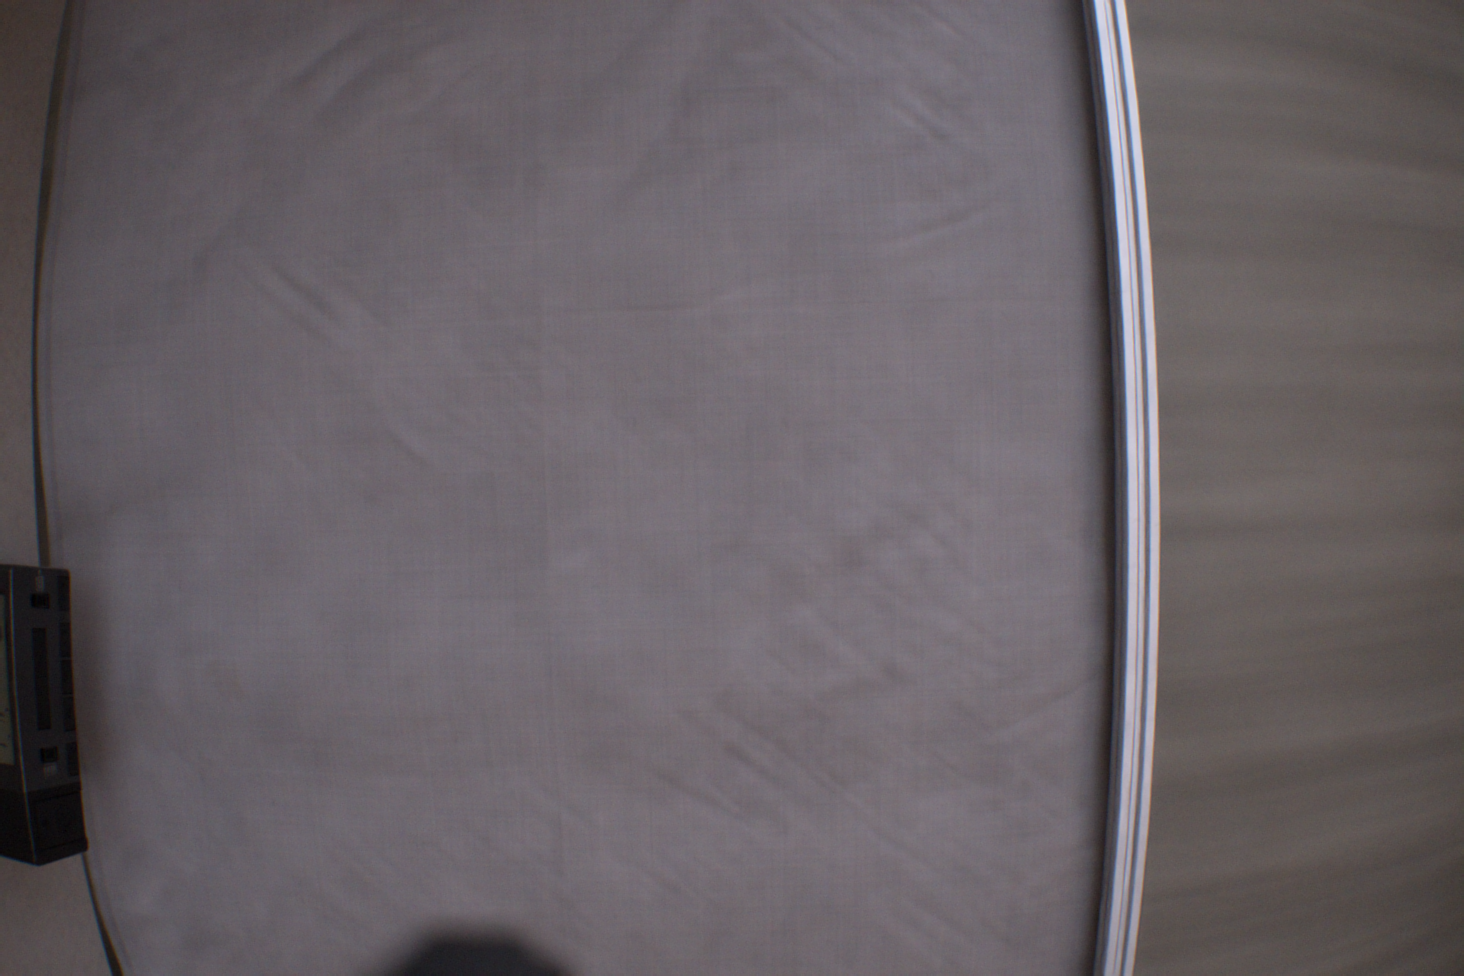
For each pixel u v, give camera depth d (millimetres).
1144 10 712
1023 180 610
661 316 617
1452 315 718
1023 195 610
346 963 639
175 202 627
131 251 626
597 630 623
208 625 630
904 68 612
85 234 629
